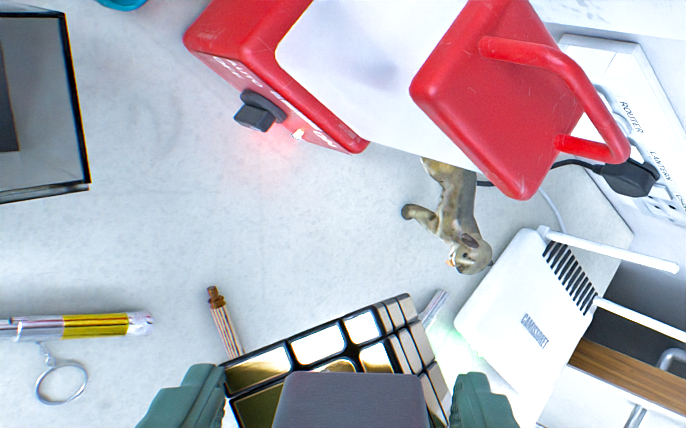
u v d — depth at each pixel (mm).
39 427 404
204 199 450
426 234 610
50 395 405
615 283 1173
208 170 448
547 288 721
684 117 581
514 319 689
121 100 399
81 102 384
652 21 453
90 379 420
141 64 403
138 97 406
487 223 669
